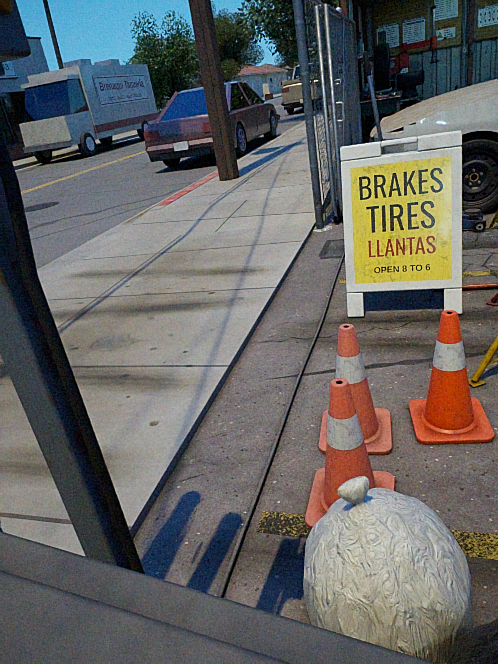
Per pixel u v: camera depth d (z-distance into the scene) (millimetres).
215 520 1666
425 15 8393
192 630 311
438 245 2643
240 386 2397
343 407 1448
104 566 347
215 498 1757
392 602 1011
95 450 656
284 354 2610
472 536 1456
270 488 1757
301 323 2911
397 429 1931
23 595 310
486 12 8156
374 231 2726
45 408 615
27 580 320
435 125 4010
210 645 288
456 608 1055
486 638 872
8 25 474
